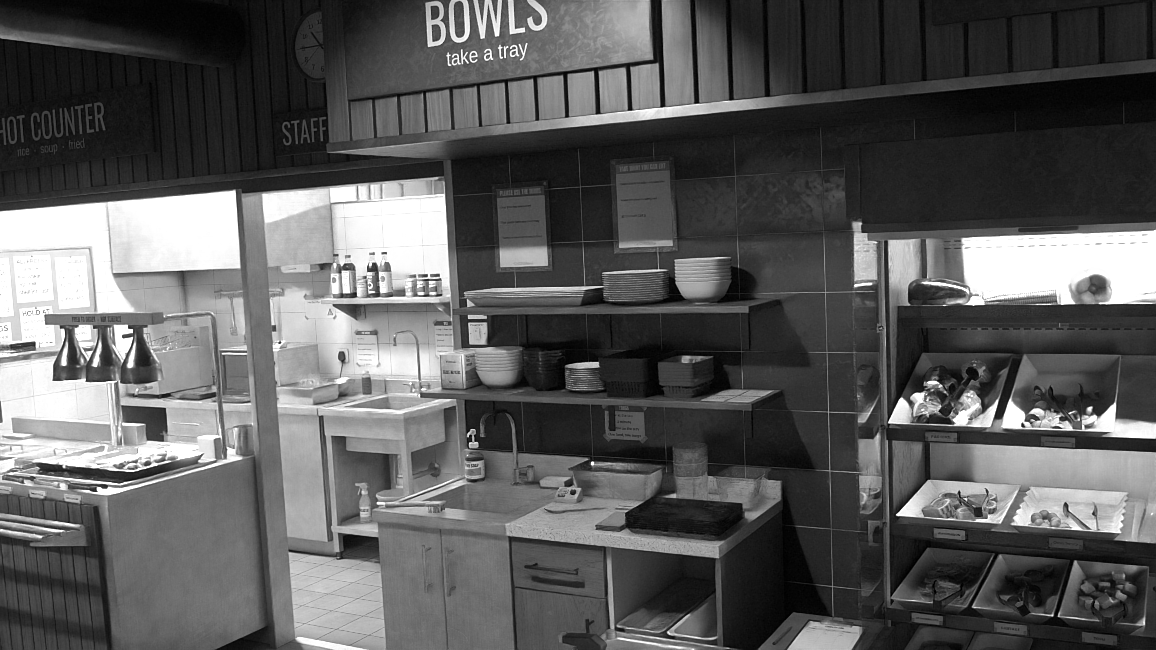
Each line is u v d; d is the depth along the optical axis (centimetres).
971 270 327.5
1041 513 296.3
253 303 491.2
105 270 714.3
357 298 668.7
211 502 475.8
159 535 451.2
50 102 536.3
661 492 392.0
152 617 447.8
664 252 389.6
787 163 364.7
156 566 449.7
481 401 434.1
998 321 293.3
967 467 333.9
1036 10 256.2
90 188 529.8
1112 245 308.1
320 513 643.5
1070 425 272.8
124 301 727.5
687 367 363.3
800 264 366.1
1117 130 240.8
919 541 333.0
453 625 376.6
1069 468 319.7
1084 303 284.7
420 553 380.3
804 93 286.3
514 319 422.8
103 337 472.4
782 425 374.9
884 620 306.4
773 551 368.3
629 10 306.5
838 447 366.2
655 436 398.7
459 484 422.8
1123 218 241.5
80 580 439.4
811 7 283.9
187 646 463.8
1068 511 294.3
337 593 579.6
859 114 320.4
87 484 442.8
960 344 331.2
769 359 374.8
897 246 305.2
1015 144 251.4
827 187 359.0
